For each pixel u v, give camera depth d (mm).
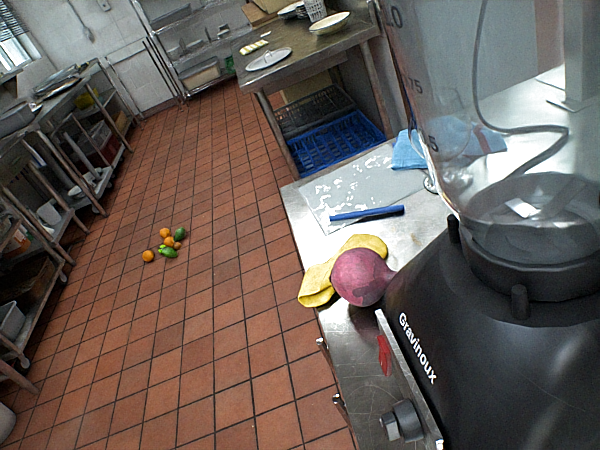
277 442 1374
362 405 421
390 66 1823
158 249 2684
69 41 4945
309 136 2652
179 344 1918
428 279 303
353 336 492
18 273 2685
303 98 2897
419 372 299
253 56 2077
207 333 1907
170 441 1527
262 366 1645
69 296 2638
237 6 5086
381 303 515
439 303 284
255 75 1767
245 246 2343
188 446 1484
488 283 262
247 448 1396
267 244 2280
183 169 3617
